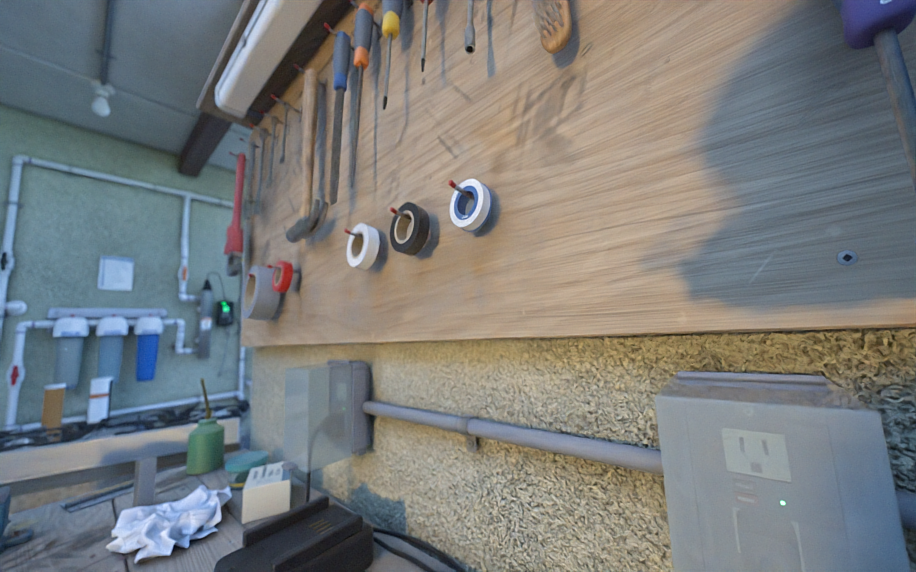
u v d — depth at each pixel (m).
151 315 1.943
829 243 0.211
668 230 0.271
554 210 0.339
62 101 1.689
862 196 0.203
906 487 0.210
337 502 0.622
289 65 0.820
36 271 1.707
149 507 0.589
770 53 0.236
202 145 1.913
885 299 0.195
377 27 0.579
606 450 0.304
